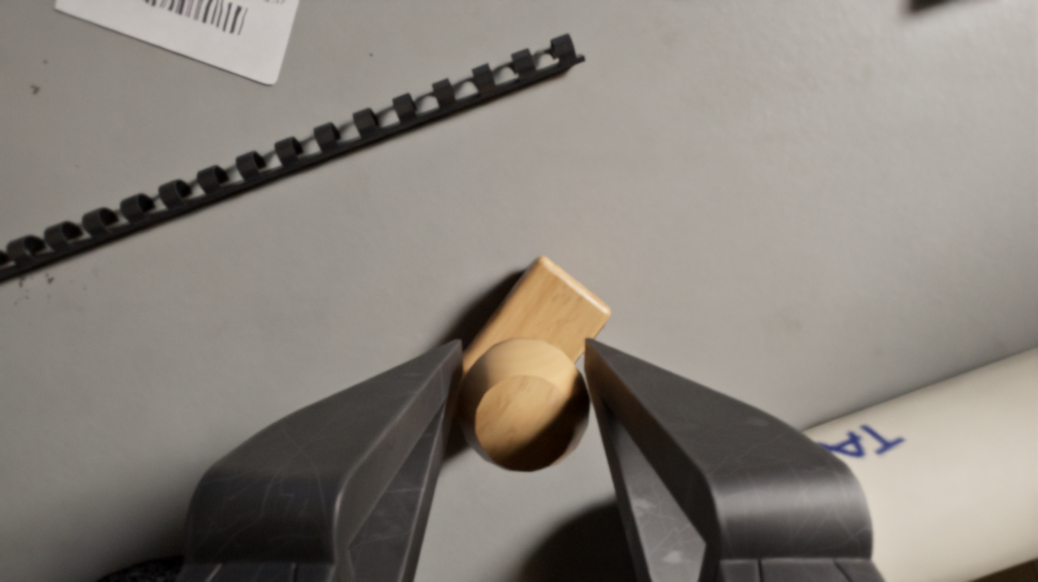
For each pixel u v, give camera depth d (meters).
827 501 0.068
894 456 0.160
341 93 0.187
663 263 0.194
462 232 0.193
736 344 0.197
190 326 0.196
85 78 0.186
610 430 0.121
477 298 0.195
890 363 0.198
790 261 0.194
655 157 0.190
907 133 0.189
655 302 0.196
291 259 0.194
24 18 0.184
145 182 0.190
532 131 0.189
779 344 0.197
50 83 0.187
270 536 0.068
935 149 0.190
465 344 0.197
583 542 0.206
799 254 0.194
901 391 0.200
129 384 0.199
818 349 0.198
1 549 0.206
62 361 0.198
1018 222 0.193
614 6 0.184
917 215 0.192
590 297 0.174
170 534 0.205
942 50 0.186
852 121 0.189
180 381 0.199
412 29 0.185
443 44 0.185
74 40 0.185
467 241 0.193
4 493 0.203
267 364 0.198
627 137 0.189
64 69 0.186
